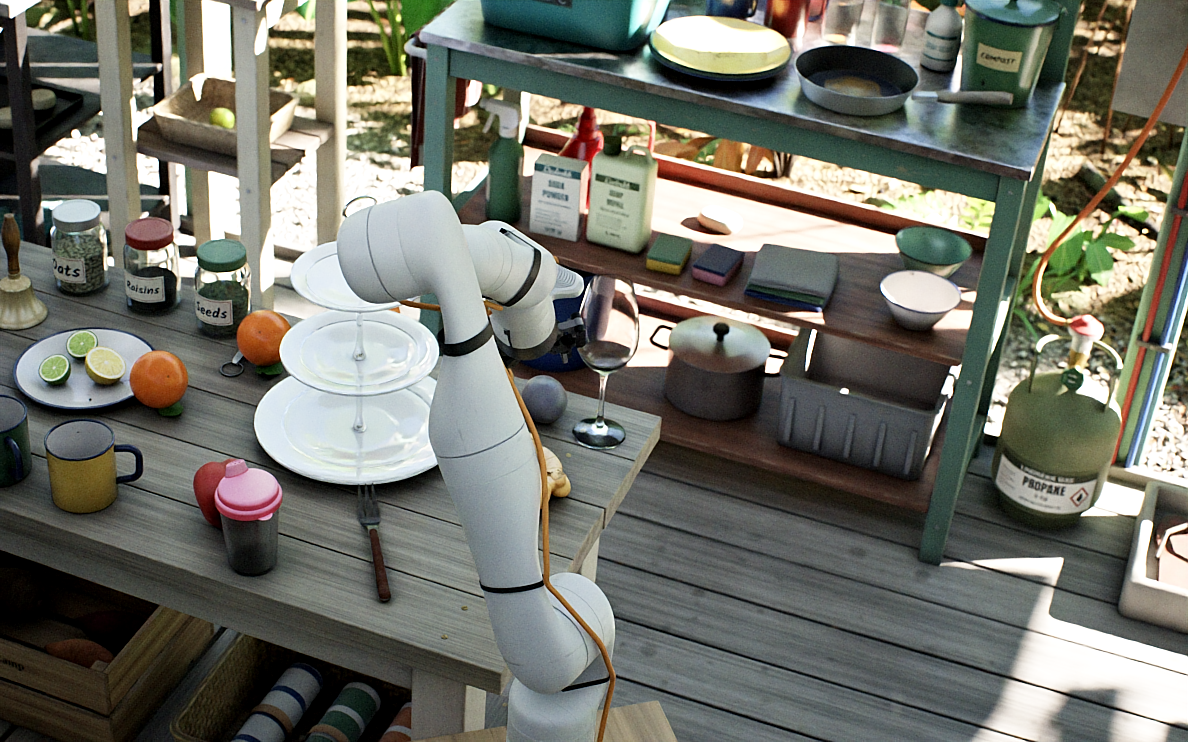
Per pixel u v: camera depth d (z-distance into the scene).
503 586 1.783
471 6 3.439
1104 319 4.699
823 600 3.433
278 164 3.802
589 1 3.257
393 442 2.378
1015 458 3.584
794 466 3.553
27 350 2.483
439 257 1.664
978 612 3.433
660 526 3.582
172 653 2.729
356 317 2.305
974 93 3.113
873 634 3.363
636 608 3.378
